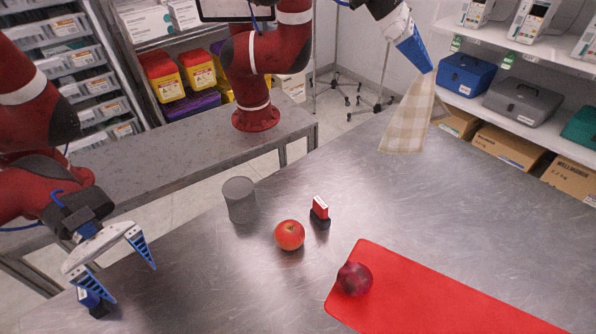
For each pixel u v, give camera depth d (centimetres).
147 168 108.7
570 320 60.7
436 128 106.2
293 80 248.8
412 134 57.7
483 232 75.8
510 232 75.5
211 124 126.3
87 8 140.5
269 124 123.0
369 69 296.1
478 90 192.4
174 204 209.3
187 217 200.9
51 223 53.7
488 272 68.4
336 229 78.1
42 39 144.8
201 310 64.9
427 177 89.8
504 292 65.1
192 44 226.8
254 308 64.8
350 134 105.6
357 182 89.4
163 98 191.5
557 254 70.8
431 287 66.3
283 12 86.1
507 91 177.8
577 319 60.8
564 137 163.4
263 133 120.6
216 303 65.8
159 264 73.0
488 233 75.5
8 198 52.6
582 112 158.8
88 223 53.0
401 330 60.4
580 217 77.8
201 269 71.6
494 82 210.5
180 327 62.6
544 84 187.9
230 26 99.4
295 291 67.0
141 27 160.9
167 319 63.8
